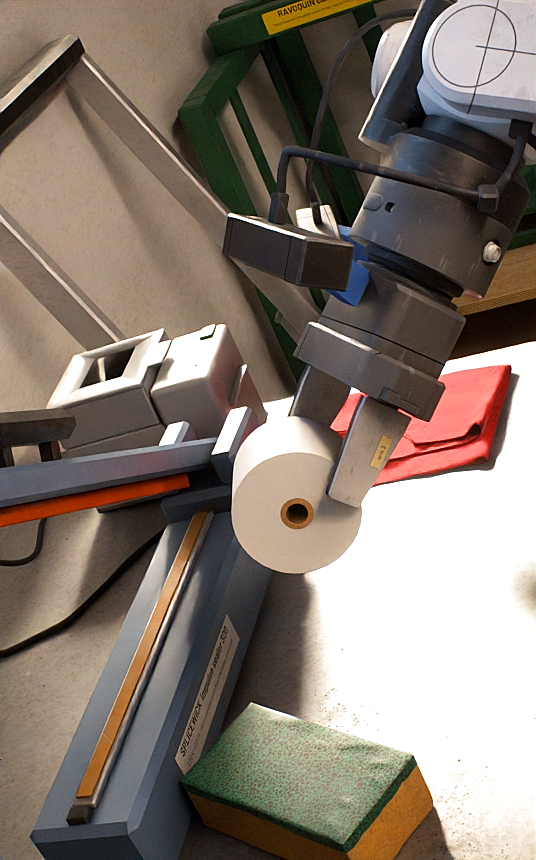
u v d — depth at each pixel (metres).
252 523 0.790
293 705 1.000
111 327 1.494
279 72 2.620
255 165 2.388
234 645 1.038
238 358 1.345
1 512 0.855
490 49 0.736
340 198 2.695
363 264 0.787
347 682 0.998
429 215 0.755
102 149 1.852
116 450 1.312
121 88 1.947
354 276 0.777
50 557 1.329
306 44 2.598
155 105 2.046
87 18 1.892
